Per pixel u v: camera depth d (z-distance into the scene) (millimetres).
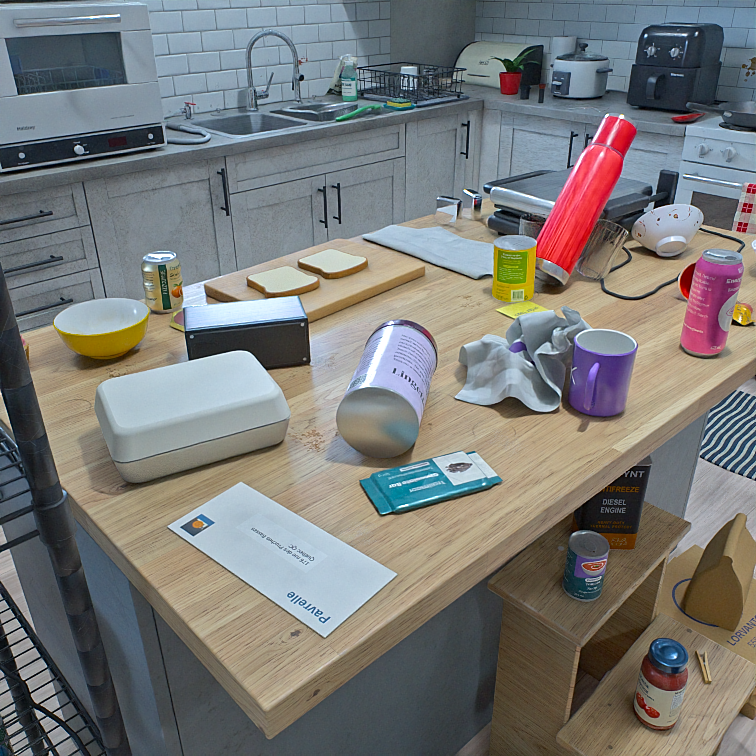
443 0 3837
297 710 643
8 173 2237
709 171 2765
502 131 3435
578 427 981
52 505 653
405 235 1682
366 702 1236
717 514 2230
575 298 1361
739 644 1698
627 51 3478
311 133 2818
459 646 1396
